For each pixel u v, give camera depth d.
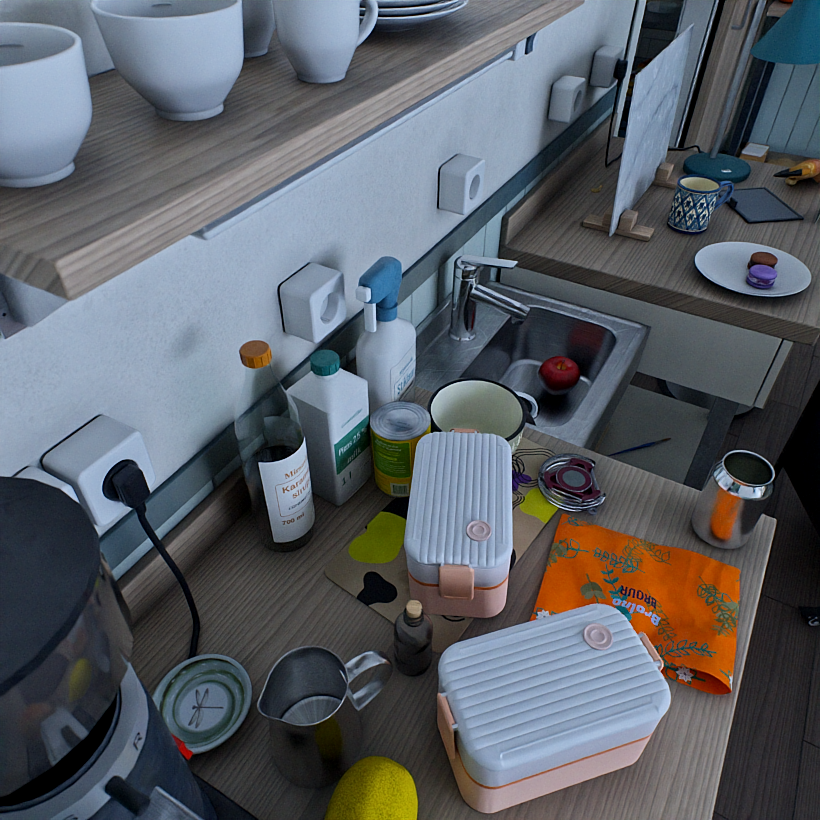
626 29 1.689
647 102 1.328
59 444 0.608
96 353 0.609
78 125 0.361
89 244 0.327
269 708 0.600
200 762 0.651
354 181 0.873
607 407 1.119
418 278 1.117
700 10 2.549
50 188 0.372
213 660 0.704
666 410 2.186
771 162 3.556
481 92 1.107
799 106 3.551
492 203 1.289
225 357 0.766
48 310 0.488
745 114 3.181
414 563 0.705
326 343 0.937
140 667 0.721
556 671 0.604
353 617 0.763
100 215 0.349
